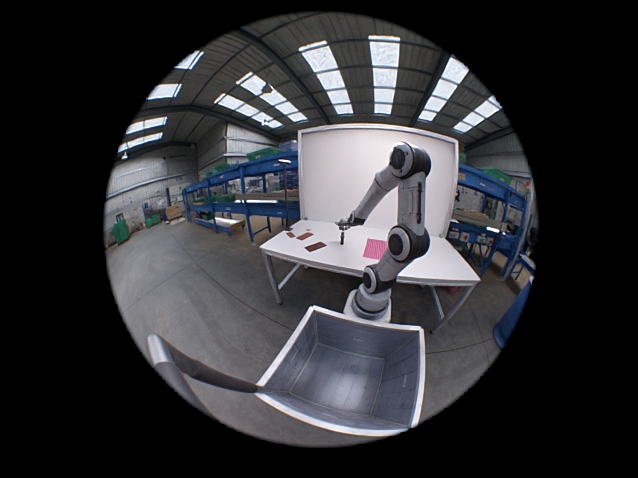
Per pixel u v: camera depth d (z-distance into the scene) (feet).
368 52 4.914
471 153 14.495
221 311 3.341
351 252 2.970
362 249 3.079
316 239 3.616
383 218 4.176
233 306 3.689
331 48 5.095
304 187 4.793
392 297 4.206
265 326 3.209
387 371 1.360
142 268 3.371
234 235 9.624
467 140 13.356
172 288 3.387
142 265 3.602
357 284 5.077
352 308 1.940
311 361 1.920
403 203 1.066
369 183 3.941
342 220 2.851
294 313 3.809
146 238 7.782
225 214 16.612
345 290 4.807
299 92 14.201
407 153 0.833
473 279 1.467
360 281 5.231
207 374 0.216
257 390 0.494
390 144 3.216
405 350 1.266
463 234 3.490
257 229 10.849
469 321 1.980
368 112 18.999
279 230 10.609
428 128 17.593
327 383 1.422
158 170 13.942
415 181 0.909
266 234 9.855
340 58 6.664
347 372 1.637
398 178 1.152
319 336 2.207
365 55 5.524
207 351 1.788
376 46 3.700
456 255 2.394
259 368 1.893
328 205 4.725
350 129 3.456
